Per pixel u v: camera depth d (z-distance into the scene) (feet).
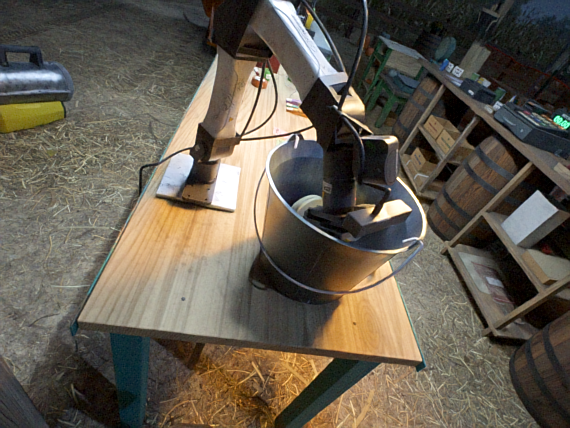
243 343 1.801
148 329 1.652
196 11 16.838
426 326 5.861
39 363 3.497
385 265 2.676
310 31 6.030
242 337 1.787
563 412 4.708
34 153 5.709
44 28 9.420
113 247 1.932
